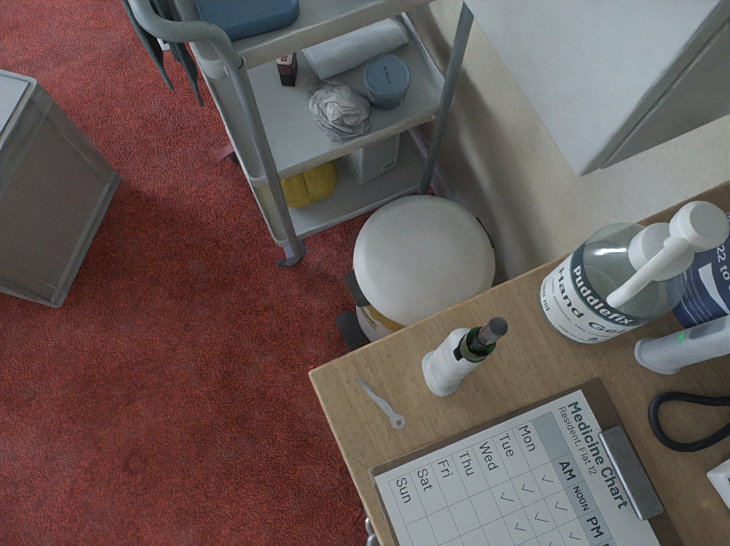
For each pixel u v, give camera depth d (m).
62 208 1.304
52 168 1.232
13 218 1.155
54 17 1.675
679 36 0.266
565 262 0.448
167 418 1.308
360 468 0.467
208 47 0.711
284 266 1.410
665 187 0.685
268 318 1.385
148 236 1.453
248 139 1.022
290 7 0.727
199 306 1.394
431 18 1.111
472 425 0.478
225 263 1.430
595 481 0.461
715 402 0.477
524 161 0.993
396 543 0.446
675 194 0.674
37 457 1.279
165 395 1.325
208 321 1.382
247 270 1.425
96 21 1.671
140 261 1.431
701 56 0.283
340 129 1.021
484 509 0.453
